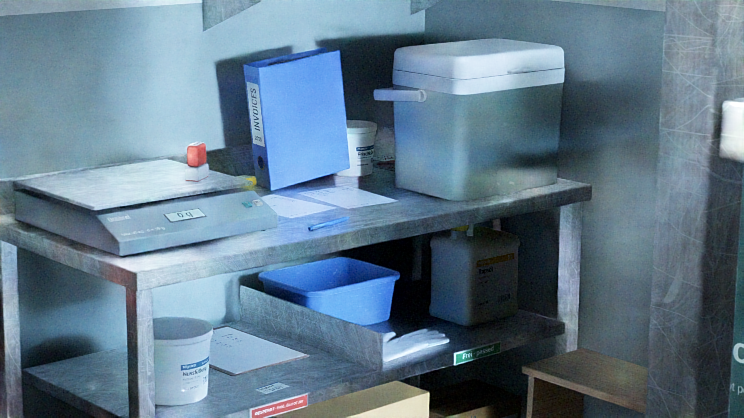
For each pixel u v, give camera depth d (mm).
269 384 3515
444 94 3702
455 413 3931
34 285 3662
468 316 3947
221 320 4040
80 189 3374
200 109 3886
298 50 4057
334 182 3941
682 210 743
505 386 4287
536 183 3890
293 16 4028
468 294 3935
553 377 3750
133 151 3779
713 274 746
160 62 3786
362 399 3787
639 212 3854
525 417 4246
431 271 4020
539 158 3880
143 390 3166
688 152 736
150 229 3233
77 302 3746
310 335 3785
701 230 737
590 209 3971
